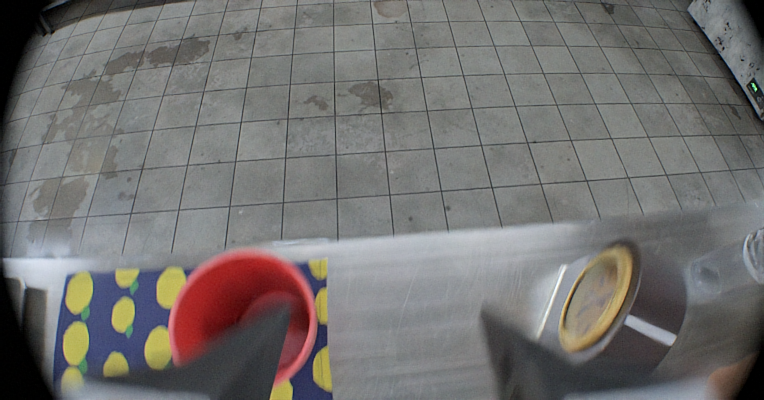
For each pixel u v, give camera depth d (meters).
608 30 1.811
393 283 0.349
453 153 1.401
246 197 1.287
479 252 0.367
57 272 0.339
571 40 1.751
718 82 1.682
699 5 1.800
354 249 0.364
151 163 1.343
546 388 0.074
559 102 1.545
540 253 0.368
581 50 1.718
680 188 1.360
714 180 1.386
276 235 1.223
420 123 1.466
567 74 1.631
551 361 0.086
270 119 1.454
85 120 1.439
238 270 0.277
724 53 1.694
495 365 0.109
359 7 1.810
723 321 0.334
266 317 0.115
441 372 0.313
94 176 1.309
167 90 1.521
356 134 1.431
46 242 1.171
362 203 1.289
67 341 0.306
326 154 1.382
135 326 0.319
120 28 1.733
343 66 1.605
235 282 0.289
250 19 1.753
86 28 1.746
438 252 0.365
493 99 1.539
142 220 1.231
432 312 0.338
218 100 1.497
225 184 1.309
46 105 1.482
